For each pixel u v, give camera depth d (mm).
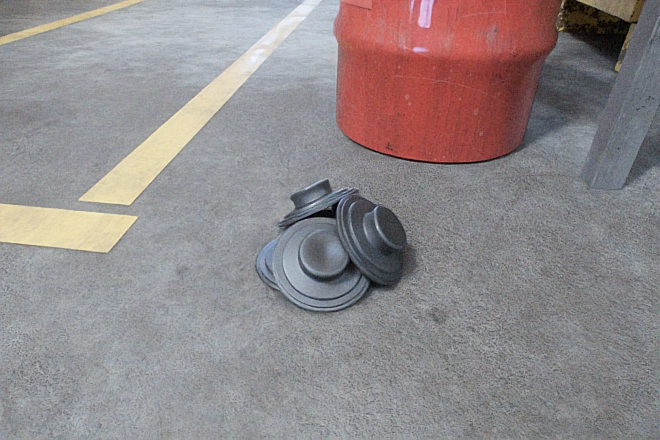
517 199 500
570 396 292
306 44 1113
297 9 1547
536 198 503
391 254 378
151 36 1170
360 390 294
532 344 328
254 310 353
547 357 318
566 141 637
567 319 349
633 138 486
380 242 359
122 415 276
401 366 310
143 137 629
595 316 352
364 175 543
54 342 323
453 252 418
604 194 512
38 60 960
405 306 359
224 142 618
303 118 696
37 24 1281
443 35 485
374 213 363
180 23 1321
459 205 488
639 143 488
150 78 862
